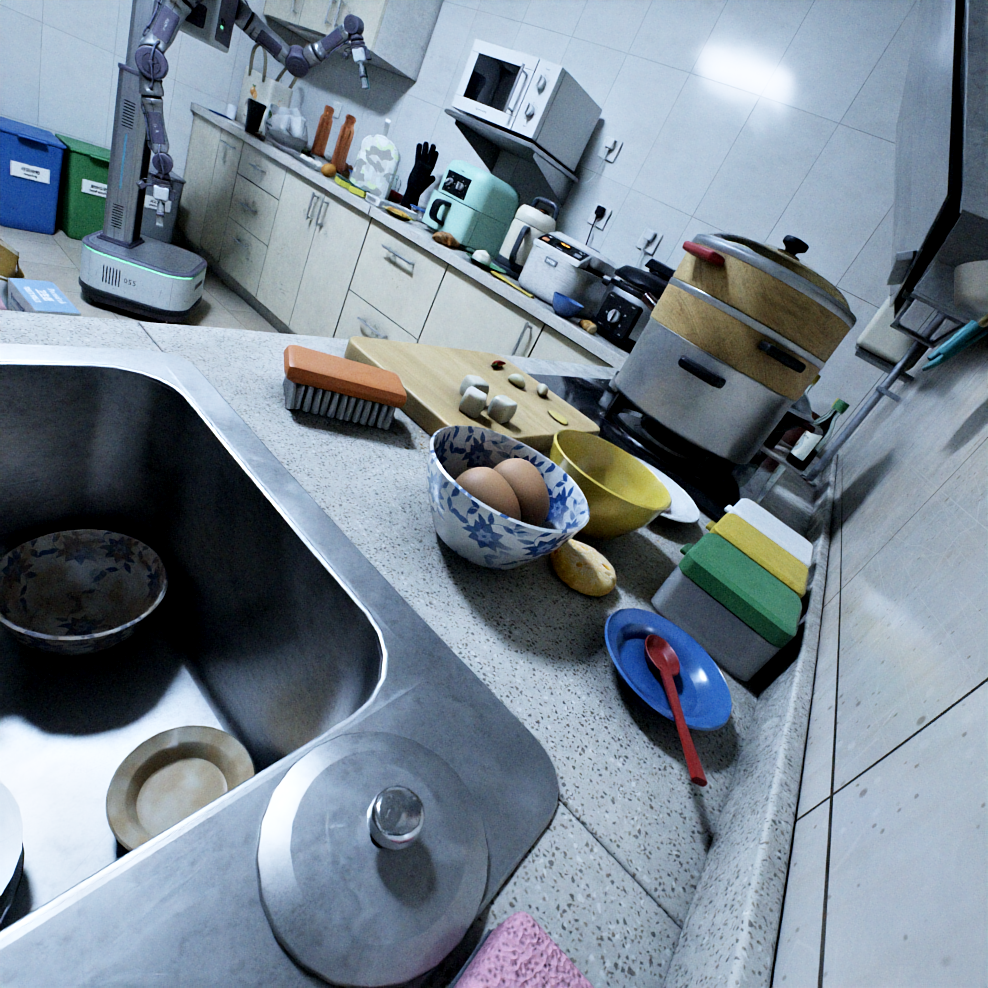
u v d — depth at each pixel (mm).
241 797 180
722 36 1749
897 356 1167
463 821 202
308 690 321
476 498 335
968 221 478
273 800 180
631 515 429
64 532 388
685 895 226
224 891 155
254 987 140
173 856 157
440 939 166
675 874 233
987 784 146
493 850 204
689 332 690
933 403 718
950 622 238
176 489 393
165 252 2206
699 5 1772
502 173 2357
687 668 360
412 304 2049
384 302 2137
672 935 208
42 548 377
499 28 2242
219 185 2742
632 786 266
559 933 191
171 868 154
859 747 230
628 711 312
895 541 416
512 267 2021
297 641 322
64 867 277
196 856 159
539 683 299
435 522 355
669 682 320
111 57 2402
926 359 1264
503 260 2027
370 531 346
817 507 975
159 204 1859
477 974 145
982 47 431
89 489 396
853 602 401
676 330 705
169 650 413
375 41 2288
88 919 136
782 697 330
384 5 2214
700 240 697
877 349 1189
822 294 615
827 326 641
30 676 348
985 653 195
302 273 2424
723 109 1791
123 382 369
